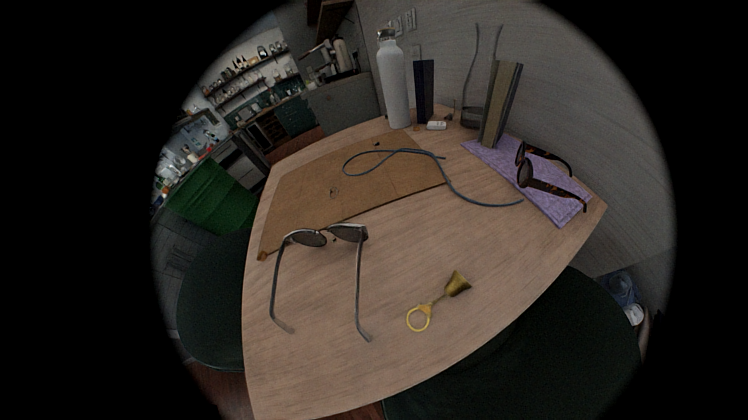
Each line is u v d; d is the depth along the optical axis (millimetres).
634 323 187
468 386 246
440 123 366
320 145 421
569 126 216
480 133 291
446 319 147
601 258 263
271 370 120
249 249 226
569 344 178
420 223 213
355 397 110
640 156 115
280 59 1654
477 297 154
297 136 2871
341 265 191
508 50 212
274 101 2175
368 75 849
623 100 98
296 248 214
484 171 261
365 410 533
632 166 136
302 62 1187
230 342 219
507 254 175
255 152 1293
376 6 357
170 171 628
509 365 248
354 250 201
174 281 439
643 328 183
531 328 287
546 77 193
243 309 163
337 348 138
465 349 129
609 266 245
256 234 245
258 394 100
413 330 143
